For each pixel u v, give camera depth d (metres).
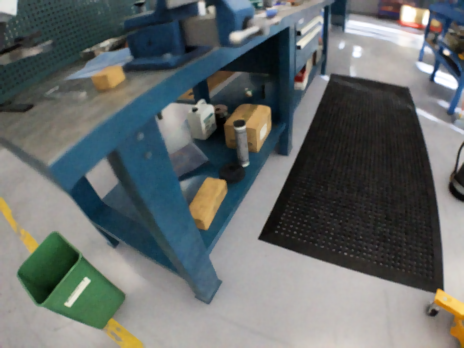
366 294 0.864
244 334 0.830
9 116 0.451
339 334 0.770
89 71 0.569
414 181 1.255
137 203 0.494
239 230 1.203
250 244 1.135
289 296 0.922
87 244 1.225
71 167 0.278
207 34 0.407
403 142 1.532
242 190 1.043
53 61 0.728
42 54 0.679
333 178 1.368
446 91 2.136
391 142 1.548
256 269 1.035
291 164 1.515
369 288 0.880
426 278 0.836
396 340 0.697
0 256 1.186
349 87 2.275
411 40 4.011
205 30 0.403
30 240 1.274
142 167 0.442
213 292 0.965
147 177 0.461
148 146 0.443
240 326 0.856
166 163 0.505
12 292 0.994
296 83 1.698
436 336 0.657
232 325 0.862
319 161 1.495
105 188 1.565
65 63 0.776
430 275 0.840
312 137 1.688
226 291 0.975
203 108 1.286
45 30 0.654
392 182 1.276
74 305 0.707
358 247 1.023
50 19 0.668
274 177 1.449
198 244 0.732
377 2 6.315
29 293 0.609
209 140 1.354
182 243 0.643
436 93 2.104
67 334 0.843
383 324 0.757
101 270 1.096
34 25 0.610
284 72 1.196
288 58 1.131
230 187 1.065
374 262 0.961
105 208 1.058
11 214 1.481
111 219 1.003
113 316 0.915
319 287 0.929
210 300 0.945
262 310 0.894
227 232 1.202
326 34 2.216
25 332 0.831
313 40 1.588
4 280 1.051
